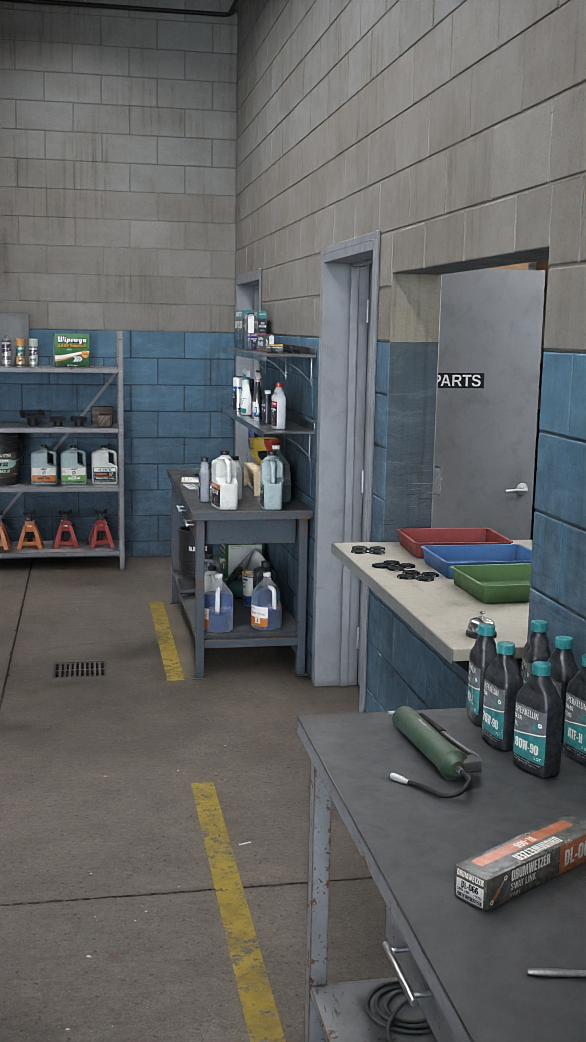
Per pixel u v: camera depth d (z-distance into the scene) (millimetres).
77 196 8127
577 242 2571
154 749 4728
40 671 5758
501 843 1992
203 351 8487
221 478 5577
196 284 8392
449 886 1834
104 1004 2948
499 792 2213
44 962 3136
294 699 5399
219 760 4621
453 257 3436
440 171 3550
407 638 3986
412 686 3930
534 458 5649
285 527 5704
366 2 4446
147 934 3290
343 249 4839
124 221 8218
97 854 3781
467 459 5543
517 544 3987
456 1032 1505
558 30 2658
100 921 3357
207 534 5636
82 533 8557
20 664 5869
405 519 4309
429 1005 1755
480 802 2164
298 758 4659
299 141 5863
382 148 4236
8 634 6430
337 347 5319
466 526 5604
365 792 2200
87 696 5385
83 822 4022
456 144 3408
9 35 7858
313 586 5639
